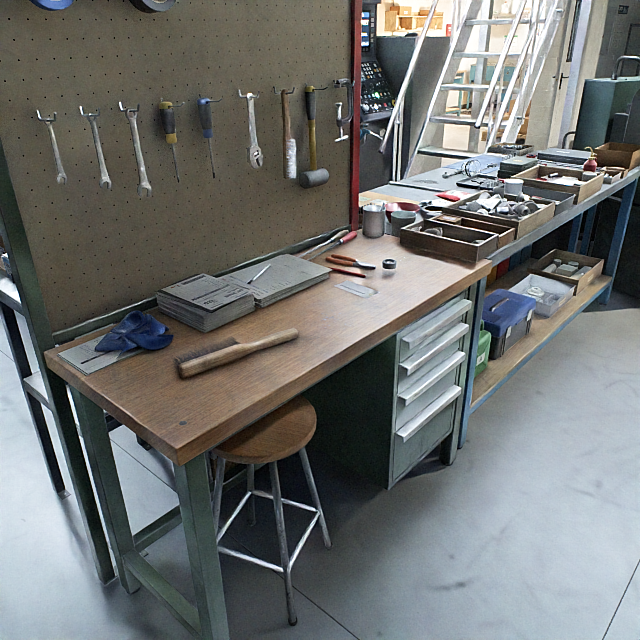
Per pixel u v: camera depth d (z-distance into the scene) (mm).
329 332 1442
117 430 2475
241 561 1851
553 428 2445
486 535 1932
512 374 2555
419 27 10260
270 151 1778
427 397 1891
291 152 1744
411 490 2127
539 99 7756
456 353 1946
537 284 3257
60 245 1364
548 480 2163
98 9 1270
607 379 2779
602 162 3061
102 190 1403
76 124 1308
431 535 1936
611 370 2852
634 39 8788
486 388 2372
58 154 1248
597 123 3644
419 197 2598
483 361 2445
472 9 4543
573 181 2529
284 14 1661
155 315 1544
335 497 2100
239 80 1611
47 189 1303
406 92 4624
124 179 1438
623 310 3455
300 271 1737
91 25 1269
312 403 1989
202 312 1442
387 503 2070
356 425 1869
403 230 1998
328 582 1776
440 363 1888
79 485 1594
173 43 1428
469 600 1713
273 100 1726
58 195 1325
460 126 10159
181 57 1456
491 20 4370
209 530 1234
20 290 1326
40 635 1632
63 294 1407
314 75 1823
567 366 2892
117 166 1413
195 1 1439
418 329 1687
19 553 1893
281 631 1633
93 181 1379
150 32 1375
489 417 2520
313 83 1830
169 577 1801
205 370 1279
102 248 1448
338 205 2109
